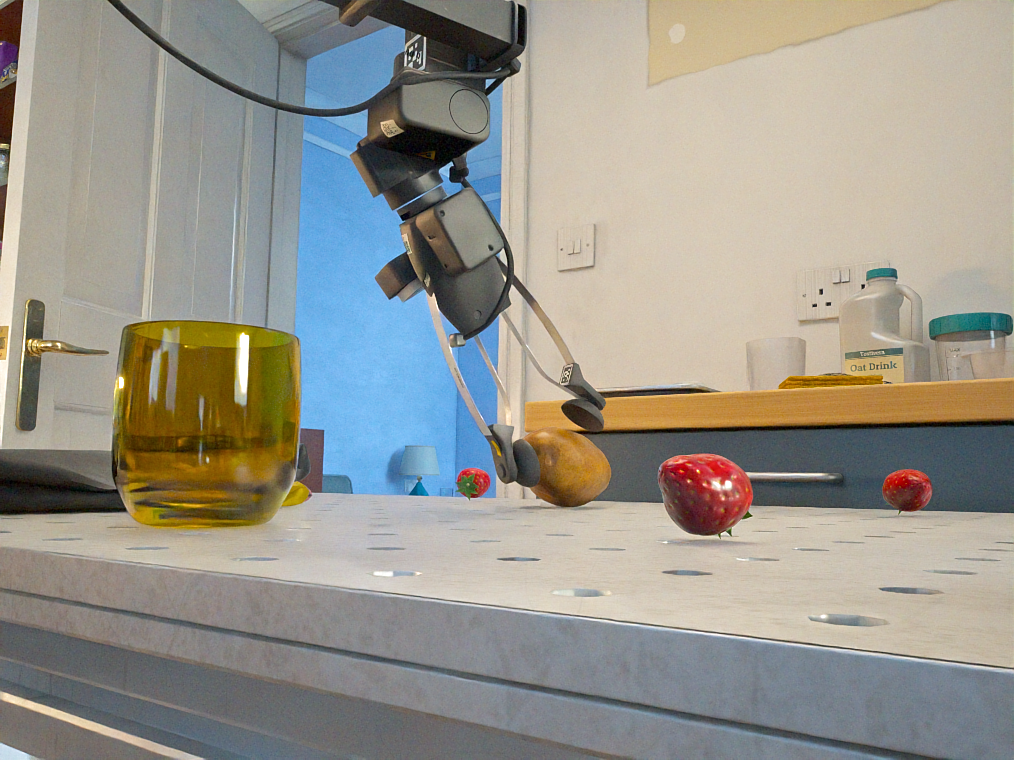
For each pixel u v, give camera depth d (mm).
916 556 267
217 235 2079
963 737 105
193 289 1984
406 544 284
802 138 1472
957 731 105
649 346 1600
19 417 1483
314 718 185
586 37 1757
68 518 420
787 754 117
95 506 488
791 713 117
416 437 5849
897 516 625
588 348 1676
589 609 145
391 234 5757
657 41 1658
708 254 1551
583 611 143
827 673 114
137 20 488
